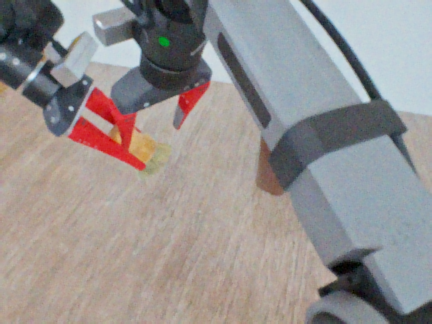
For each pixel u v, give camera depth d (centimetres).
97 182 82.2
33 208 76.4
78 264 67.0
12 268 66.2
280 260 68.3
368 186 15.9
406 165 16.8
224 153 90.0
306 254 69.3
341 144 16.5
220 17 20.6
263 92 18.5
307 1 21.8
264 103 18.7
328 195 16.1
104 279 64.9
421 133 97.1
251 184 82.4
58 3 112.7
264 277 65.7
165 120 99.4
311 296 63.2
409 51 93.9
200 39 32.4
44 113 48.0
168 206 77.4
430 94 99.3
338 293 15.7
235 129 97.0
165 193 80.1
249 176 84.3
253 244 70.8
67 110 47.5
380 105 18.3
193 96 45.8
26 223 73.6
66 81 44.0
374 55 97.0
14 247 69.4
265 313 60.9
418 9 87.4
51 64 48.0
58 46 44.1
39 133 94.6
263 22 20.0
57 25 49.7
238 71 20.3
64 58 44.1
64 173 84.1
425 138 95.5
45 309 60.8
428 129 98.4
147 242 70.7
